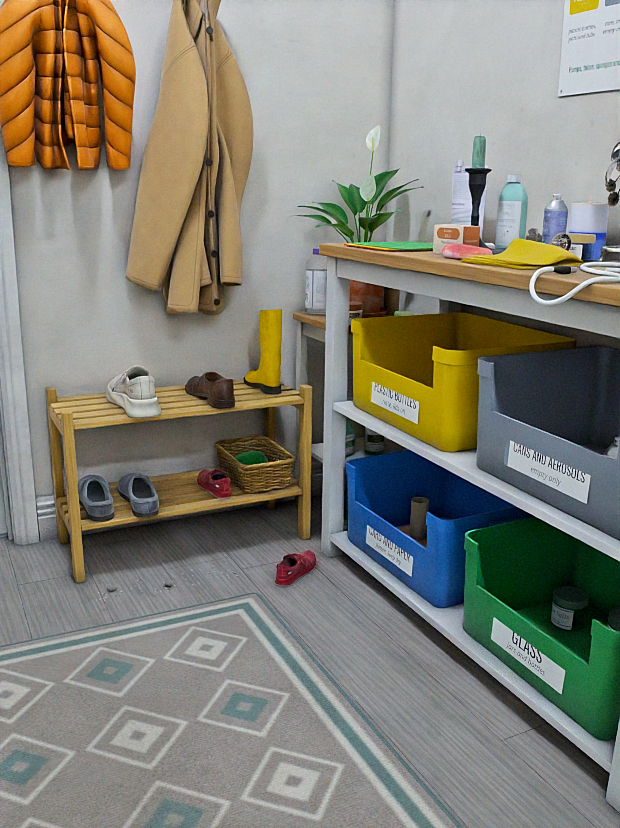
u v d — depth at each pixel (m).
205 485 2.144
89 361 2.109
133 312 2.128
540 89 1.752
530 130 1.797
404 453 2.070
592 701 1.283
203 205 1.966
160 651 1.646
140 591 1.903
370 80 2.257
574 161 1.687
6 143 1.807
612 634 1.221
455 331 2.034
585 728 1.307
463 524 1.651
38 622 1.755
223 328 2.255
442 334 2.019
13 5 1.696
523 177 1.837
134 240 2.002
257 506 2.430
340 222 2.121
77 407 1.976
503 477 1.444
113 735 1.383
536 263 1.349
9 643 1.669
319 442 2.495
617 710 1.263
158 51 1.982
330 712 1.458
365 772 1.304
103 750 1.344
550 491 1.330
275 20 2.092
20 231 1.949
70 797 1.234
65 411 1.830
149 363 2.185
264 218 2.224
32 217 1.953
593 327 1.174
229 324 2.260
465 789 1.273
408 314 2.152
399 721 1.442
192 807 1.221
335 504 2.059
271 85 2.134
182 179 1.918
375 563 1.913
